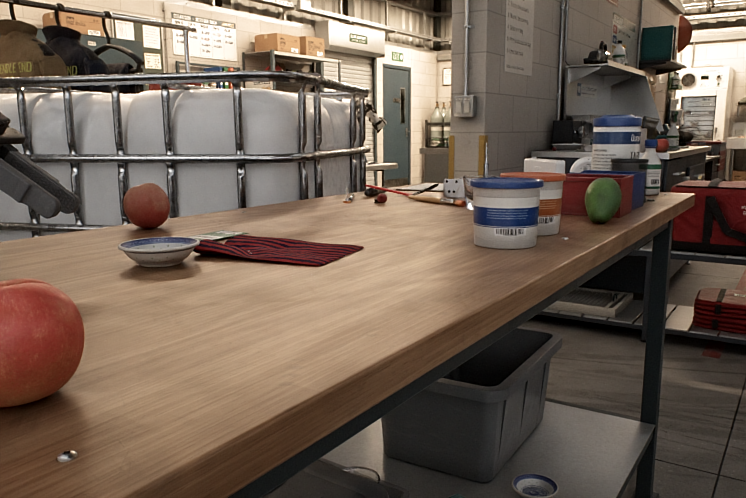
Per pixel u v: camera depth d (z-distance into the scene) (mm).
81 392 431
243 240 974
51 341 394
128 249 807
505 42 3575
